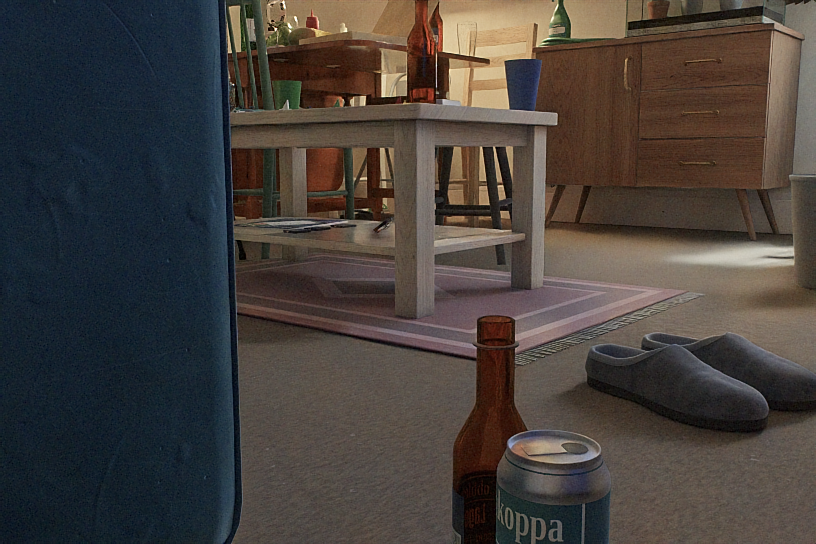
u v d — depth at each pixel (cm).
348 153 289.5
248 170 328.7
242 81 324.5
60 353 42.2
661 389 104.6
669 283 210.1
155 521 48.1
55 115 41.0
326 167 402.4
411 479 84.2
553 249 285.2
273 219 239.6
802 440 95.6
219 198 50.7
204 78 48.4
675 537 71.6
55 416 42.2
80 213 42.6
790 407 105.3
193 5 47.1
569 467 44.7
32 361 41.0
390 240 179.6
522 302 180.7
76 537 44.2
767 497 79.9
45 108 40.6
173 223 47.2
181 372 48.5
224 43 50.7
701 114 311.8
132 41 44.1
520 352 135.8
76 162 42.2
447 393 114.3
